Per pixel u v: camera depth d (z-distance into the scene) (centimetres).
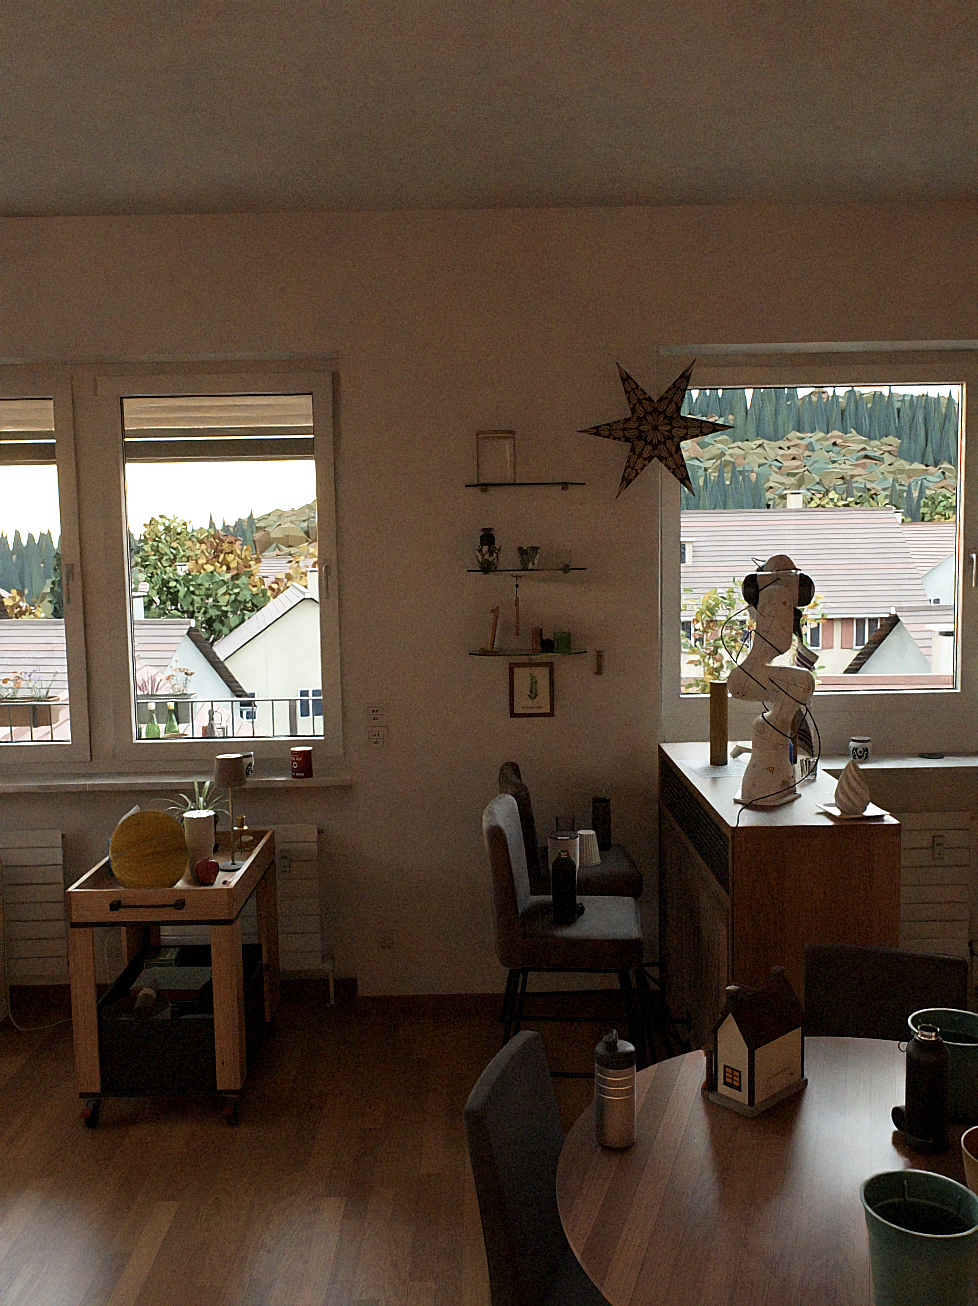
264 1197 322.6
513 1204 200.4
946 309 420.7
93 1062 359.4
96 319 419.2
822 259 418.8
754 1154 199.8
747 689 337.8
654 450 413.5
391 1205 317.6
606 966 330.0
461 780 436.0
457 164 366.7
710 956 338.4
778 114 328.3
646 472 425.6
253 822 455.4
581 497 426.3
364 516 426.5
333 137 340.2
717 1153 200.4
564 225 417.1
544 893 390.9
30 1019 447.7
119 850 359.7
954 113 330.1
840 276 419.4
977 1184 168.6
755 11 263.5
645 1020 398.0
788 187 397.5
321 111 319.5
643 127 336.7
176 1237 304.7
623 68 294.1
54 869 447.3
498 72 295.2
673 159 365.7
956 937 452.2
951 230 418.1
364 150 352.0
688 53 285.8
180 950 424.7
